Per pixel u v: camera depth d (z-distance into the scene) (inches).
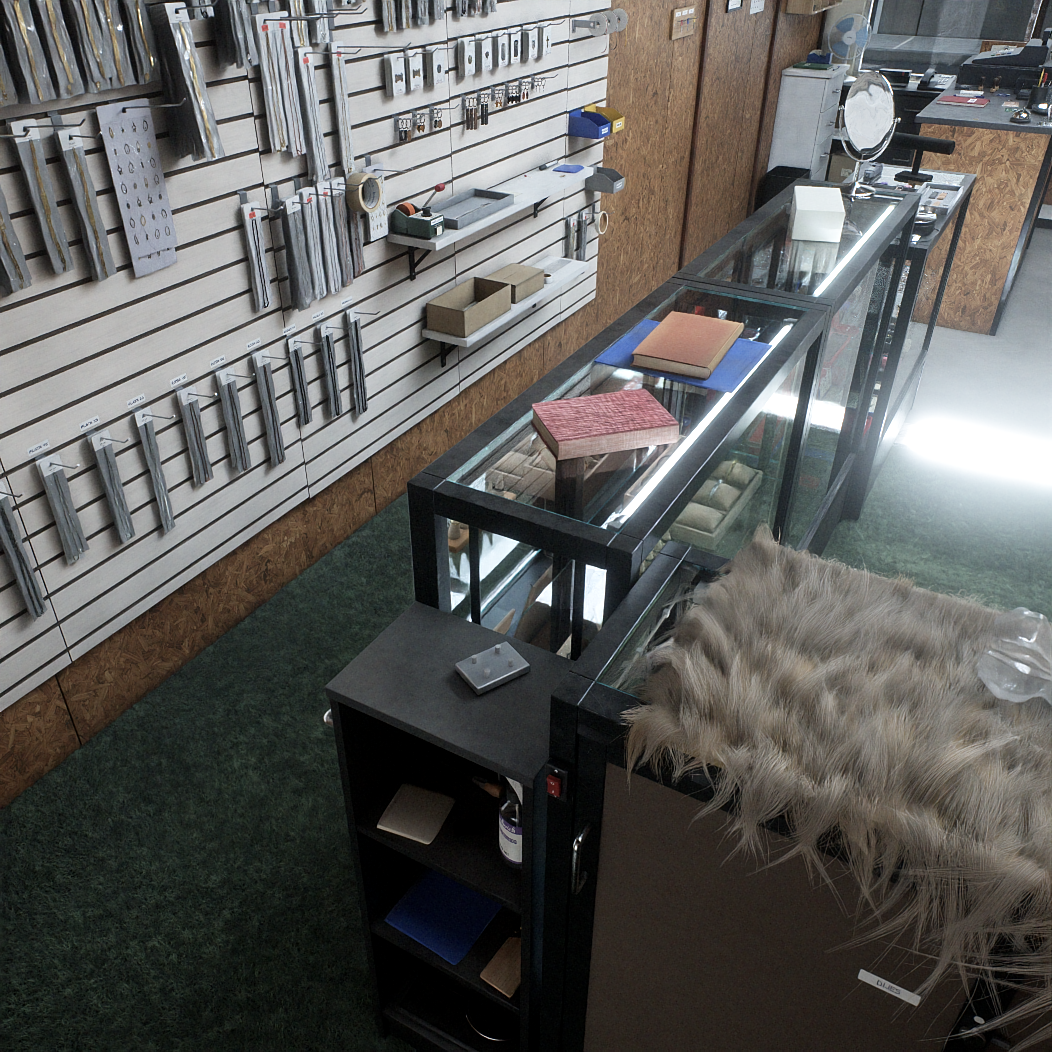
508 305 126.66
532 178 131.00
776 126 239.64
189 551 95.80
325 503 116.53
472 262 127.95
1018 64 191.40
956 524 126.36
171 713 96.35
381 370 116.34
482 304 120.51
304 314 100.99
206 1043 68.88
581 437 53.93
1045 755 37.30
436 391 129.15
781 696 40.14
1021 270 213.89
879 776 36.05
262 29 84.07
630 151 167.12
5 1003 71.32
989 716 39.11
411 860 64.27
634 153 168.88
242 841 83.62
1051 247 227.91
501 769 45.41
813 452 120.80
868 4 247.43
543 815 47.78
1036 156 164.44
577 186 149.25
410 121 105.12
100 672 92.04
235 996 71.89
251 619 108.97
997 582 116.28
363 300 110.04
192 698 98.12
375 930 61.39
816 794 35.24
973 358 173.03
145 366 84.36
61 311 75.57
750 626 43.27
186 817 85.70
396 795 57.23
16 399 74.29
